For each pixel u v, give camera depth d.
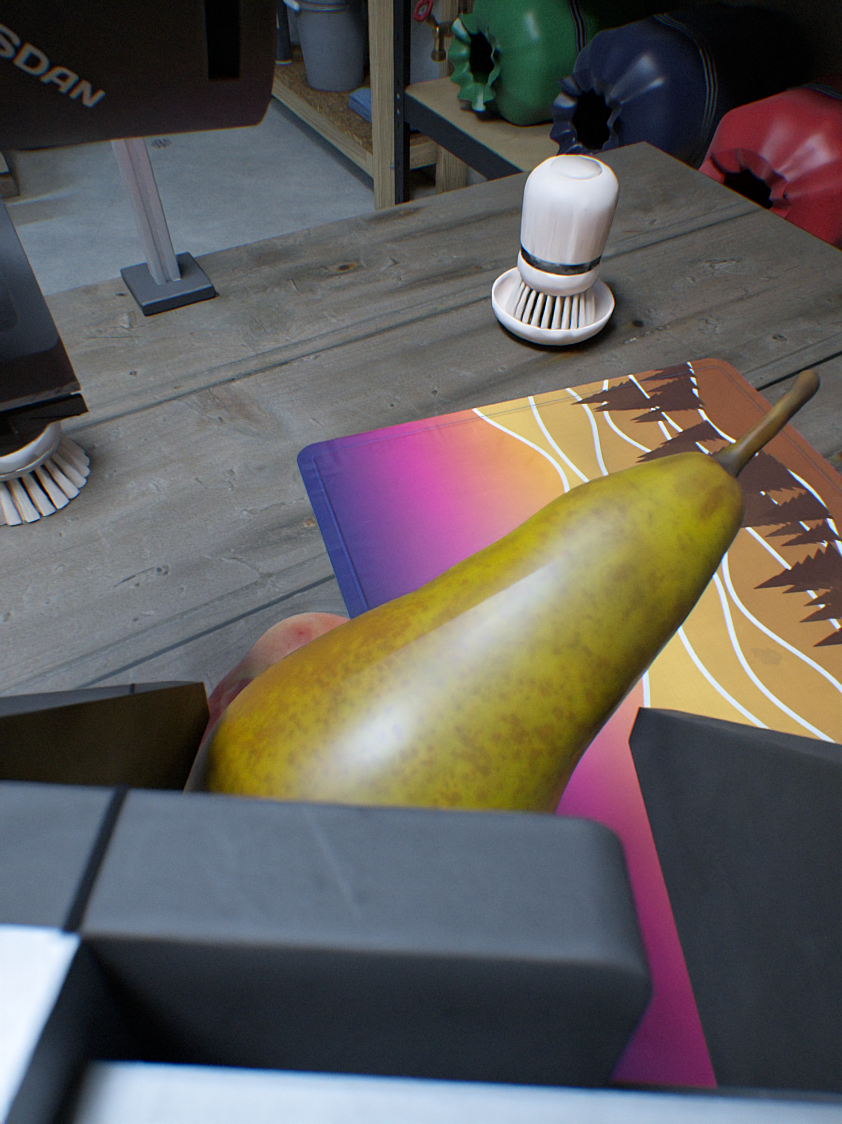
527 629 0.121
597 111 1.225
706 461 0.134
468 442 0.475
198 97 0.109
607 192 0.467
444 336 0.553
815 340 0.560
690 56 1.023
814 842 0.074
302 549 0.418
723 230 0.666
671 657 0.375
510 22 1.187
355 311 0.572
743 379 0.523
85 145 2.376
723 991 0.092
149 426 0.482
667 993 0.280
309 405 0.499
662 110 1.030
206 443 0.473
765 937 0.083
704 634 0.384
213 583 0.402
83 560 0.410
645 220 0.675
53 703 0.084
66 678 0.363
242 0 0.098
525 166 1.210
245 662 0.291
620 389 0.513
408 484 0.450
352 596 0.395
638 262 0.628
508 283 0.574
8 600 0.392
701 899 0.101
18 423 0.187
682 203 0.698
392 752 0.116
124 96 0.104
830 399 0.515
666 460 0.136
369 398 0.505
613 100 1.018
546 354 0.541
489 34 1.177
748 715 0.355
